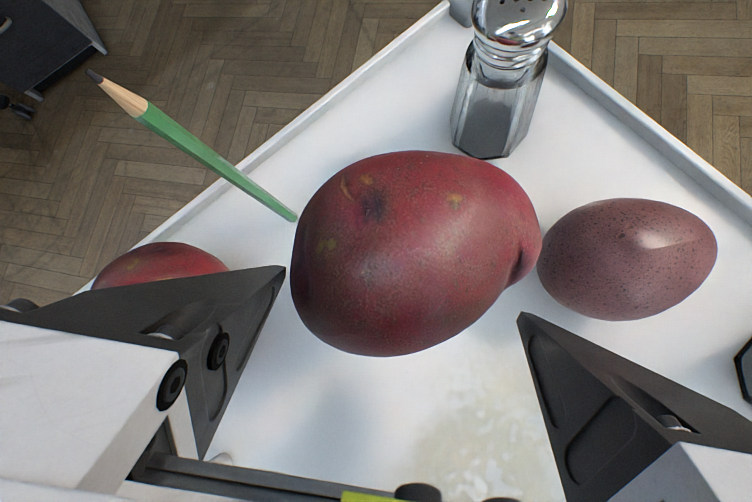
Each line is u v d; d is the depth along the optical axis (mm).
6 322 54
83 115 1452
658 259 133
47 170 1418
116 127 1406
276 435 200
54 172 1409
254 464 198
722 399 168
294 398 202
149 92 1419
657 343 178
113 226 1300
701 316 177
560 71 220
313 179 233
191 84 1390
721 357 172
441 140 223
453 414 186
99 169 1373
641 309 141
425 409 189
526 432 179
